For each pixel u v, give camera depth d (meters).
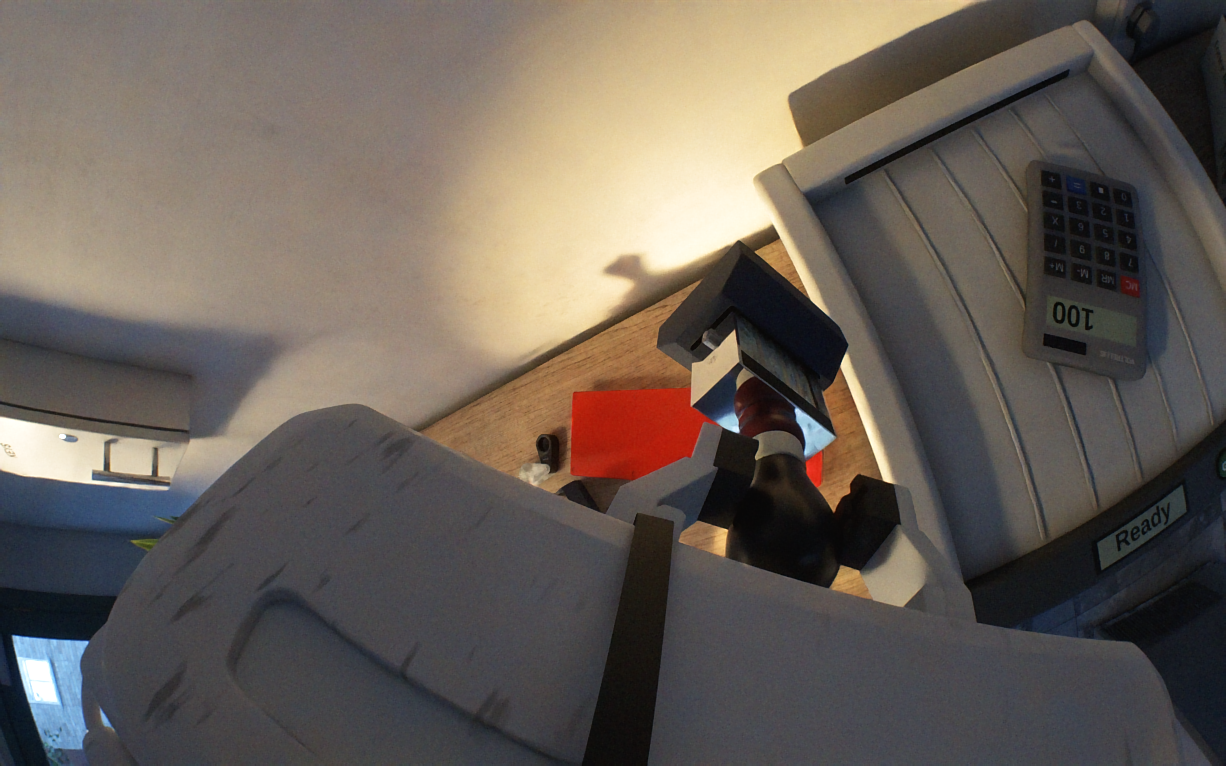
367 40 0.196
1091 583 0.163
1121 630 0.525
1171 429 0.155
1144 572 0.573
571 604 0.057
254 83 0.186
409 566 0.057
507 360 0.659
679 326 0.178
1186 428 0.146
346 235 0.332
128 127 0.157
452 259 0.410
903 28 0.262
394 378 0.602
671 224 0.459
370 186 0.297
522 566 0.061
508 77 0.254
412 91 0.239
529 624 0.053
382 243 0.357
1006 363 0.240
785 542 0.092
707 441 0.106
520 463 0.661
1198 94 0.183
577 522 0.069
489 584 0.057
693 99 0.310
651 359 0.577
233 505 0.055
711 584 0.062
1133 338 0.172
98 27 0.094
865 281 0.301
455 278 0.438
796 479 0.108
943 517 0.230
